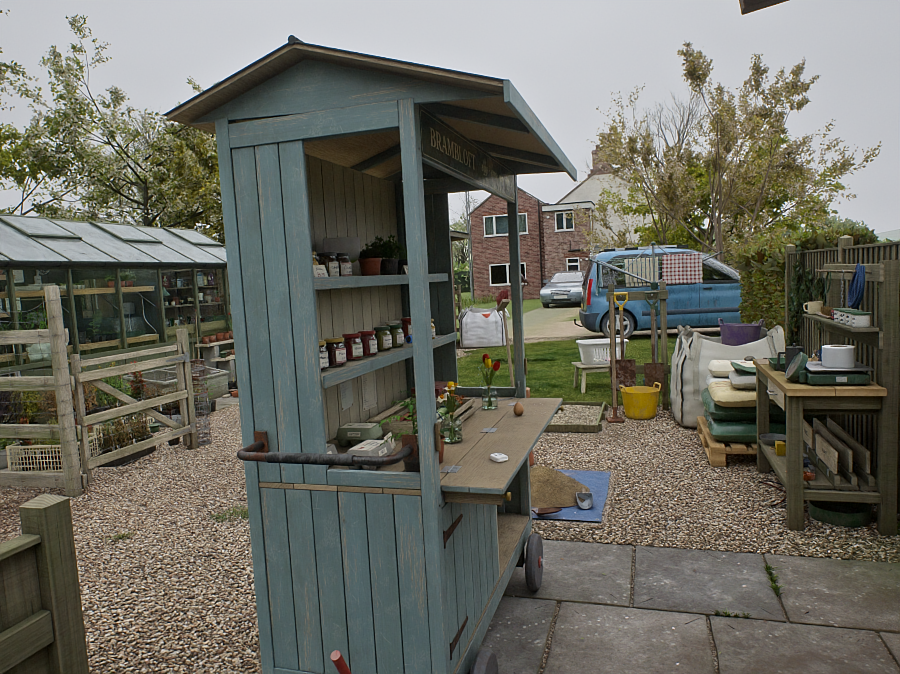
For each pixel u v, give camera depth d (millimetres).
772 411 4599
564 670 2357
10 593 1428
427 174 3139
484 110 1953
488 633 2626
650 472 4605
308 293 1858
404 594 1868
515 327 3065
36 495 4814
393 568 1870
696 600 2795
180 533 3919
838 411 3395
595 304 12786
